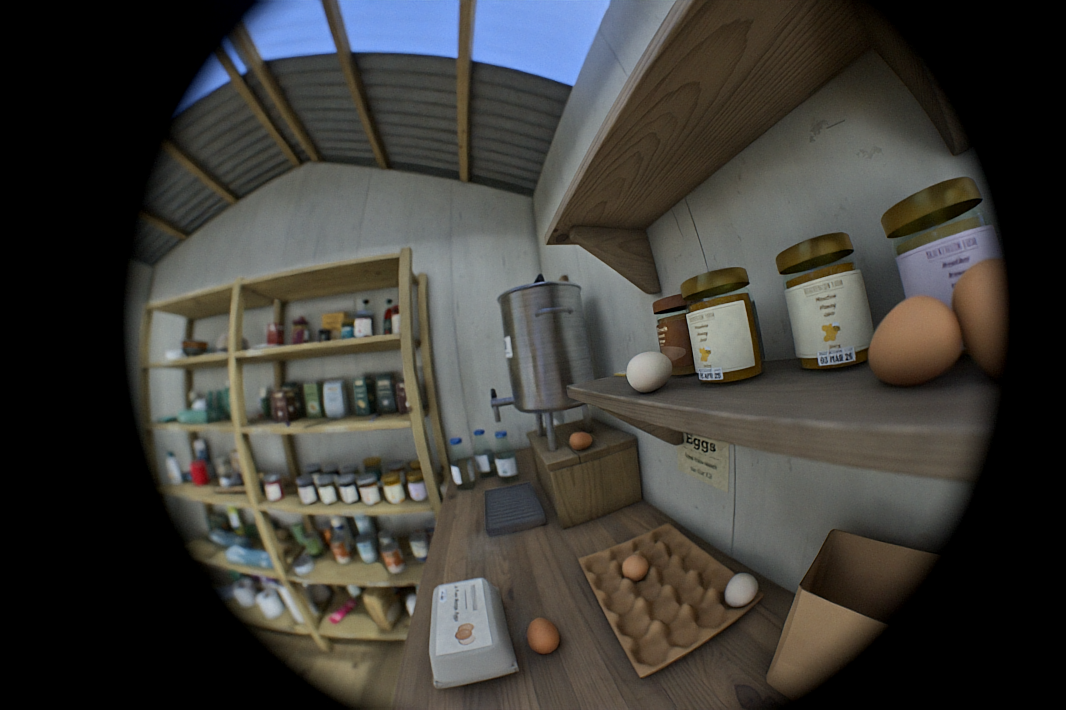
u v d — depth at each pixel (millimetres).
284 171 889
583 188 317
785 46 95
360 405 838
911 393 53
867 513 113
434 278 1123
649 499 526
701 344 217
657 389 262
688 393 211
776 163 205
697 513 369
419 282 1054
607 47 440
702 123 203
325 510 525
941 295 53
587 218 401
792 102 150
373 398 899
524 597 276
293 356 716
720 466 329
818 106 135
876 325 133
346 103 688
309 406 748
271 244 828
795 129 169
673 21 102
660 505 483
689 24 99
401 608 588
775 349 249
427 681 106
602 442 585
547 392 568
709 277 206
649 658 142
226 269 691
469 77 656
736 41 105
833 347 126
